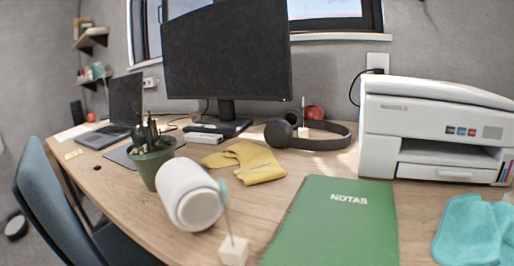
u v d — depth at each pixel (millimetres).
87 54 1286
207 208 239
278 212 275
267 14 477
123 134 643
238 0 500
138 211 275
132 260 431
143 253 465
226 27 547
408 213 225
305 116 643
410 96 279
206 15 565
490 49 338
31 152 196
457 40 409
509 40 265
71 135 755
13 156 851
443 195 235
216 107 905
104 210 283
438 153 266
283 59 500
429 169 261
